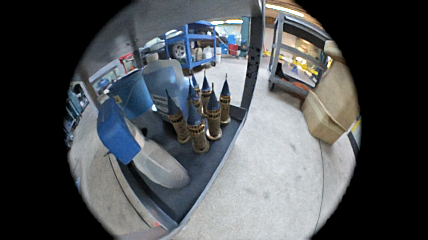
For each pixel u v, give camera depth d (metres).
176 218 0.157
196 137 0.237
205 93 0.321
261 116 0.600
